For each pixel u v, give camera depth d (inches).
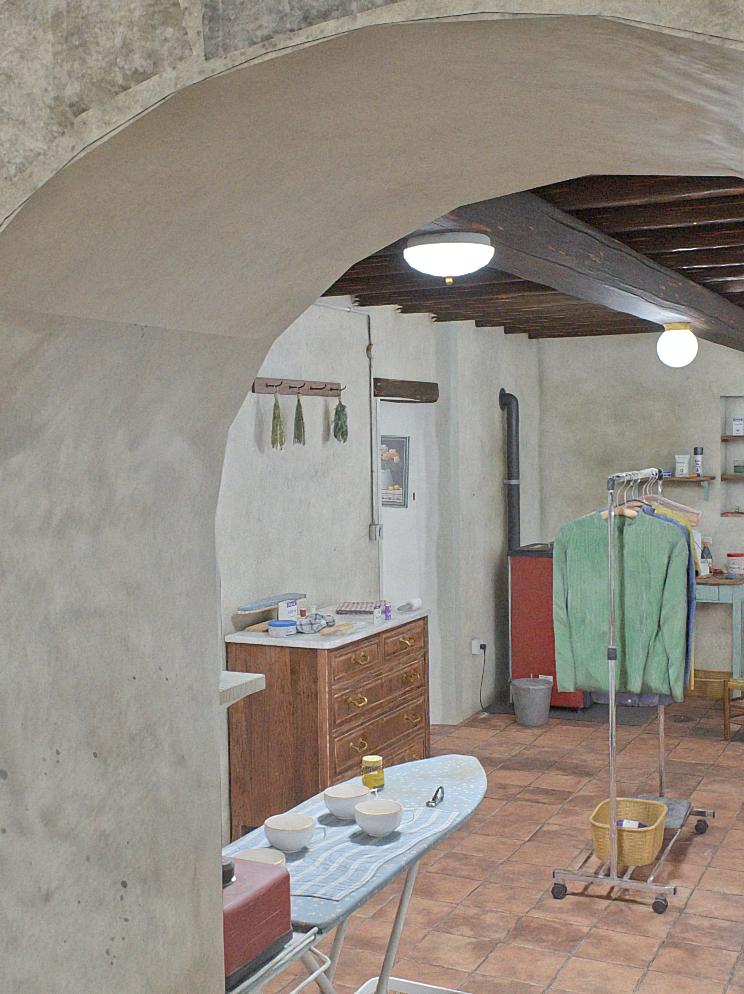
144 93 36.46
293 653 190.45
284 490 213.71
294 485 216.89
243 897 73.81
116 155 38.45
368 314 242.13
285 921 77.92
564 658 176.12
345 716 193.81
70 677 52.25
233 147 40.89
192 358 54.92
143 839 56.90
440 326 274.73
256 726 194.31
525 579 290.11
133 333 50.13
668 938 158.91
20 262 41.43
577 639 175.38
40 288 43.48
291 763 191.71
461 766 119.13
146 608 56.96
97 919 53.90
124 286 46.80
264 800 194.38
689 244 168.52
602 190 134.26
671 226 168.22
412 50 35.18
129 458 54.69
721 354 309.80
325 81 36.90
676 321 213.43
